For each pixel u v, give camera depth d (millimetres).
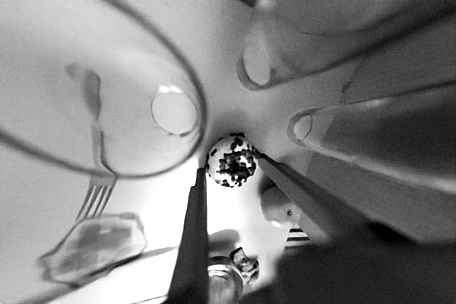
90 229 164
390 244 63
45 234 156
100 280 190
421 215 129
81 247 169
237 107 158
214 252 232
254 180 203
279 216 176
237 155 143
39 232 154
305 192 96
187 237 75
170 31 122
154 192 169
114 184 151
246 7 131
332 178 184
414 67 142
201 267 63
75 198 150
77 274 179
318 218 89
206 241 83
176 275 61
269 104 167
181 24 123
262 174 203
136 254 192
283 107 173
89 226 164
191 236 75
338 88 183
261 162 169
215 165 143
